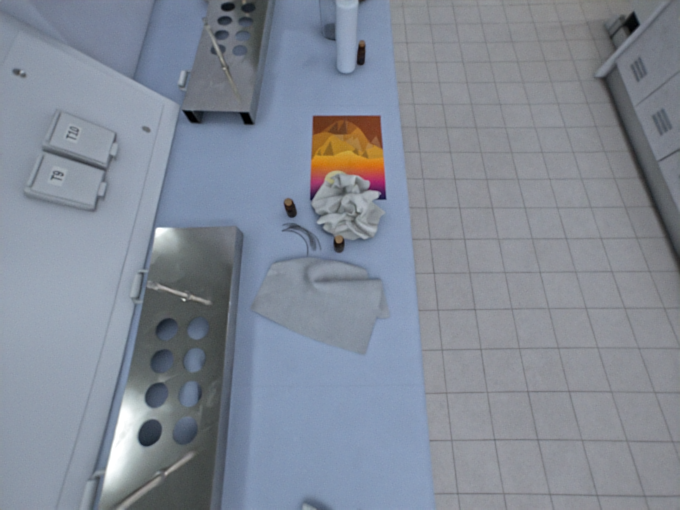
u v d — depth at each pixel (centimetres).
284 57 71.4
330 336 49.6
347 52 64.2
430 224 154.7
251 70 64.2
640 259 149.2
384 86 68.5
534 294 142.7
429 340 135.2
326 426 45.3
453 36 202.3
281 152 62.1
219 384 43.3
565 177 165.2
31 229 44.0
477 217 156.3
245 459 43.7
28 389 40.3
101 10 60.7
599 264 148.2
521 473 118.3
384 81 69.1
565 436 122.8
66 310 44.5
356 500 42.2
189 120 63.4
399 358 48.7
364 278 52.9
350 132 63.9
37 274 43.3
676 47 147.8
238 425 45.2
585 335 136.5
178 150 62.0
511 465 119.1
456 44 199.8
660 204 157.6
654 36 158.0
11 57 47.4
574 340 135.7
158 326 50.0
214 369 43.9
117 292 49.5
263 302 51.3
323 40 73.5
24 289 42.1
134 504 38.5
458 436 122.3
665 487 117.7
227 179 59.8
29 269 42.9
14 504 37.4
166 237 50.9
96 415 44.3
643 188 163.1
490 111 180.6
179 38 73.0
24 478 38.5
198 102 61.0
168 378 43.5
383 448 44.3
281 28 74.7
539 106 182.3
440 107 181.3
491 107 181.7
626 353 134.1
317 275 50.8
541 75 190.8
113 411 45.7
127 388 43.0
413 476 43.2
